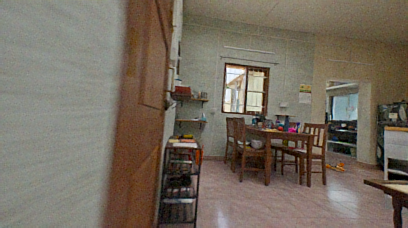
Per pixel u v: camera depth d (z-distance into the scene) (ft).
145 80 1.677
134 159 1.487
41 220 0.494
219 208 5.274
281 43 12.166
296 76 12.248
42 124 0.460
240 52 11.646
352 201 6.744
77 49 0.575
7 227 0.399
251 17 11.120
